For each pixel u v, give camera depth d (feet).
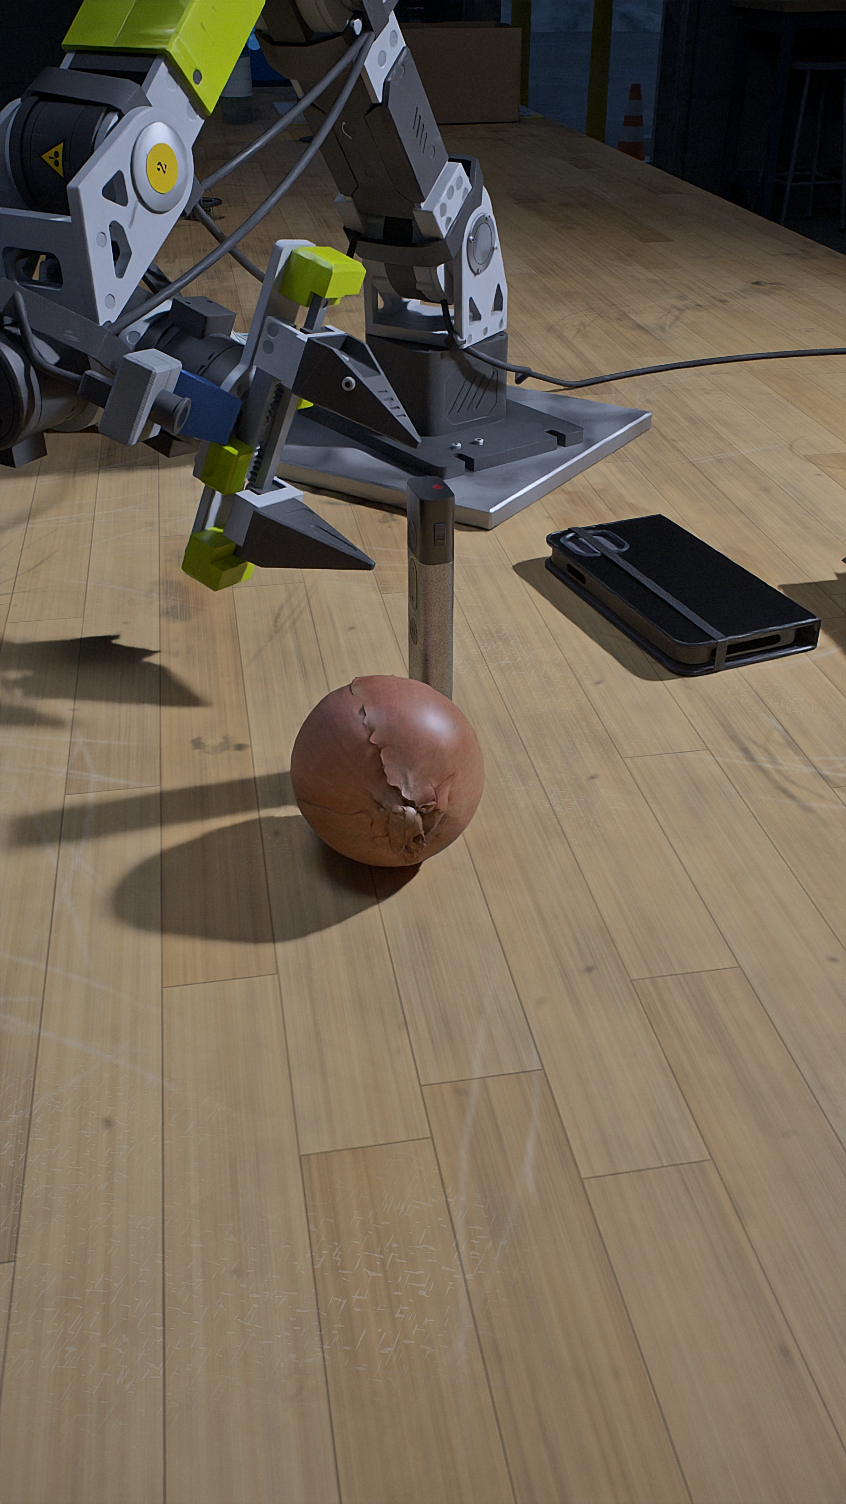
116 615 2.305
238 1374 1.088
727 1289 1.154
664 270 4.634
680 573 2.303
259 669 2.132
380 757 1.530
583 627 2.256
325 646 2.200
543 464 2.816
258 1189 1.248
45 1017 1.448
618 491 2.805
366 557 1.962
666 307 4.178
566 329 3.953
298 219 5.499
